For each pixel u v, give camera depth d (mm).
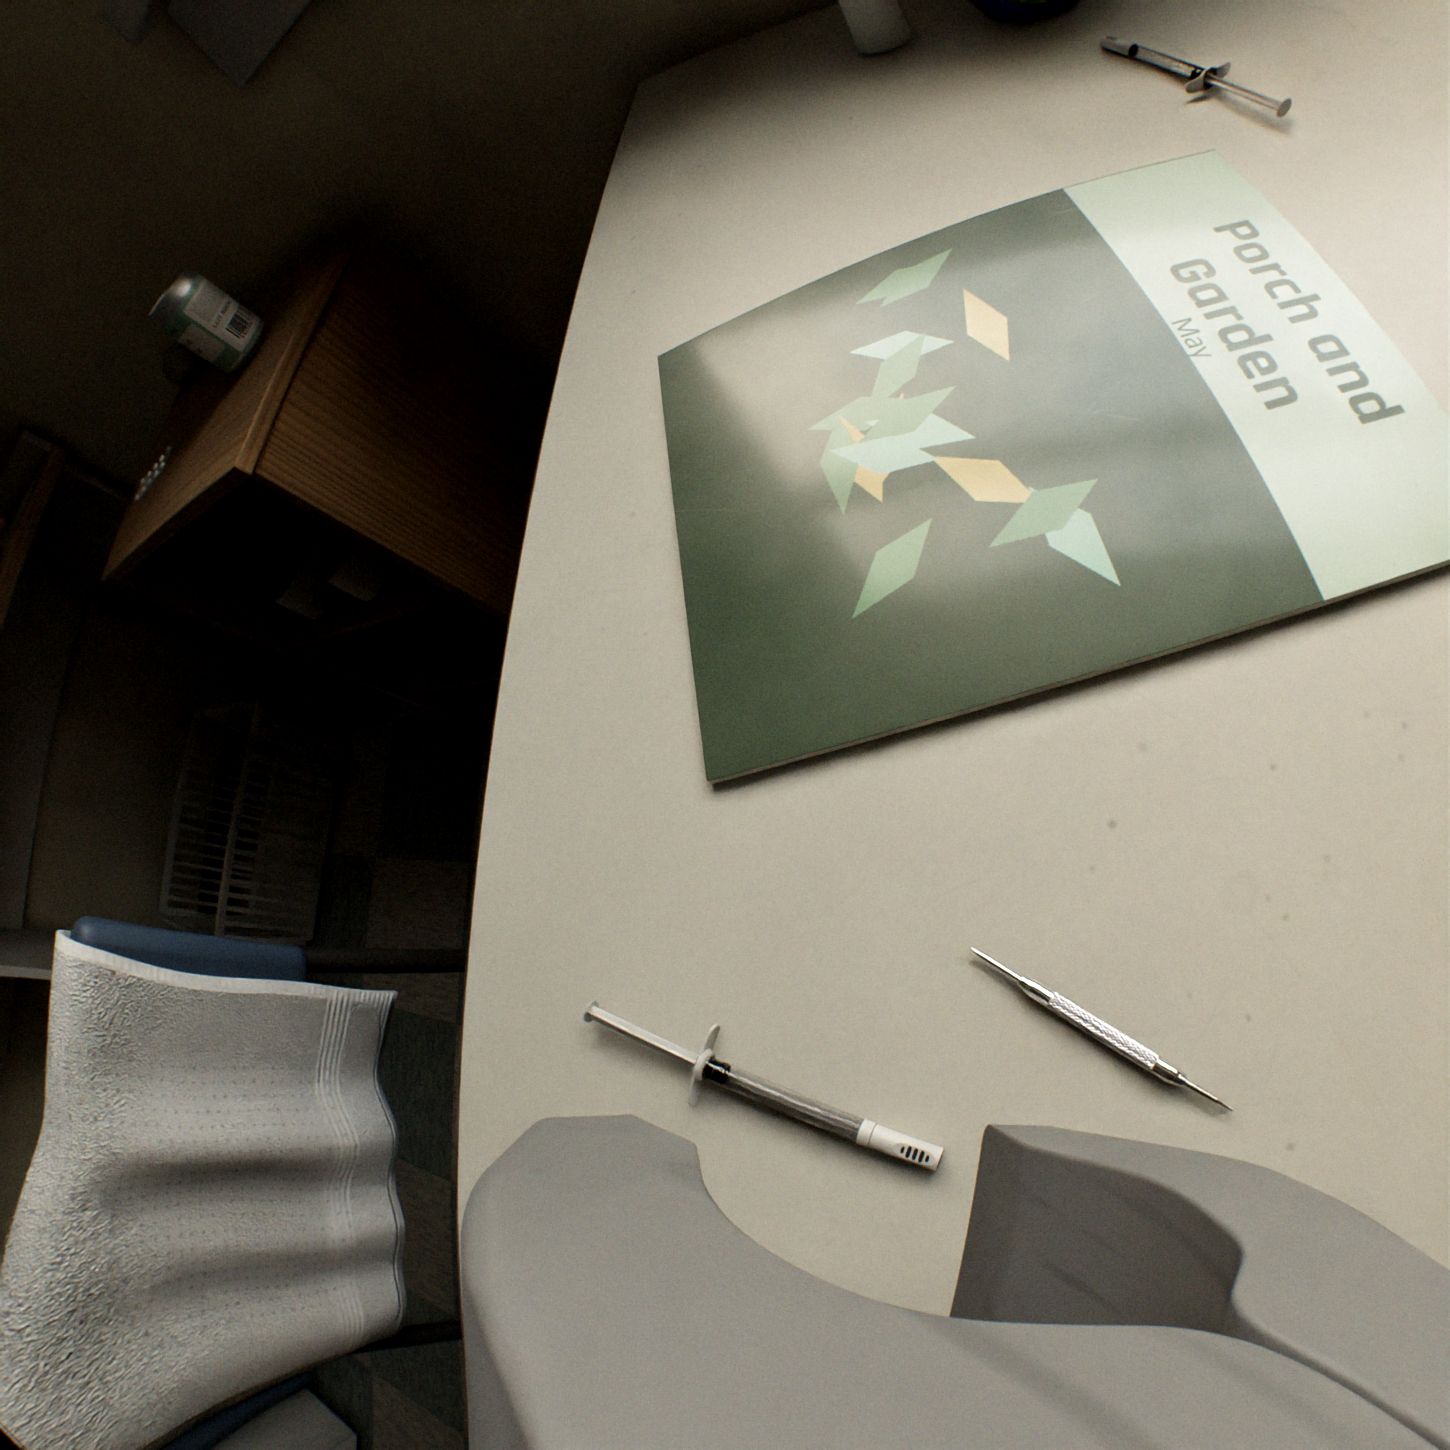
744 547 254
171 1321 285
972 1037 178
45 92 407
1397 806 143
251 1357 311
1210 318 196
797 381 266
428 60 433
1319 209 189
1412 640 150
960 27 312
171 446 633
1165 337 202
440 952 572
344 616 825
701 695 243
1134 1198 65
